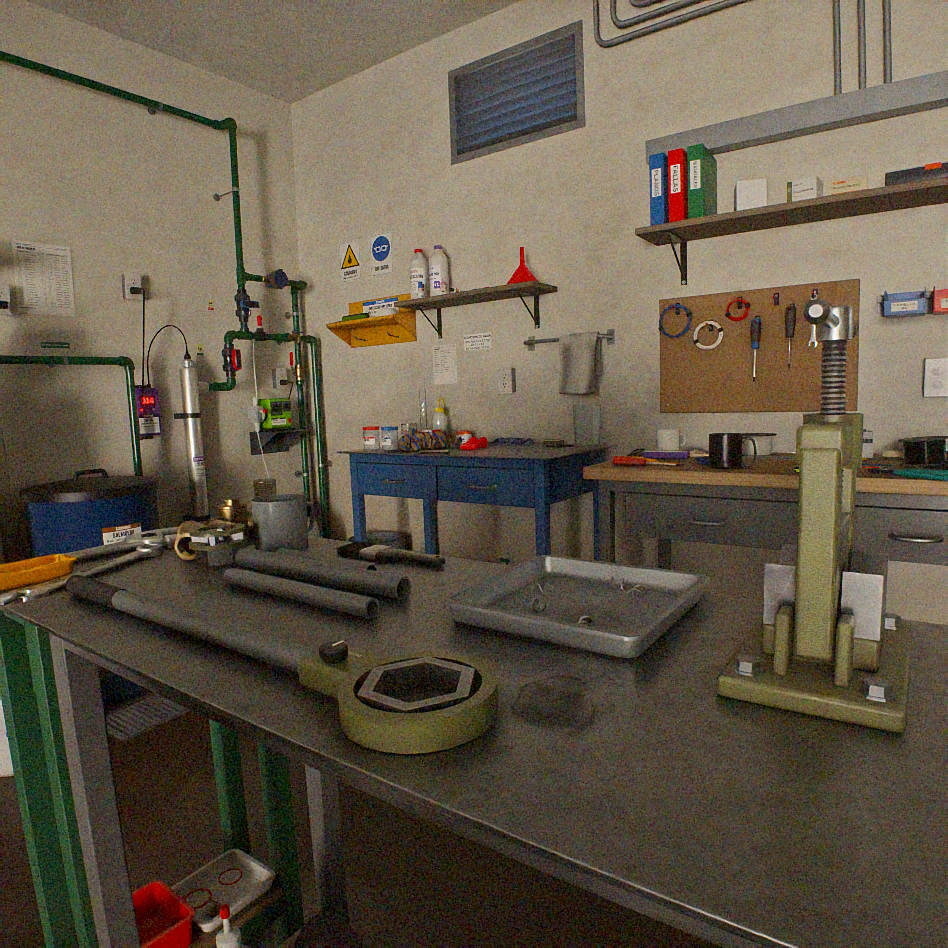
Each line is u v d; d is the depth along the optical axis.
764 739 0.401
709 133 2.134
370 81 3.062
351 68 3.052
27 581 0.853
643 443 2.489
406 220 3.034
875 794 0.338
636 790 0.355
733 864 0.293
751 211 1.963
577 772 0.375
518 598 0.697
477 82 2.741
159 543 1.037
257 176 3.257
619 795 0.351
